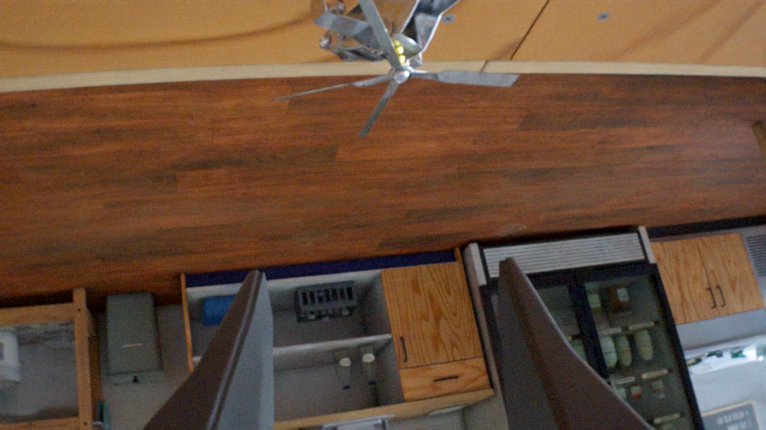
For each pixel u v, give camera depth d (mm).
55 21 366
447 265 4095
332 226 3480
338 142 2673
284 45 433
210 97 2217
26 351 3883
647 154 3360
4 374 3462
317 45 440
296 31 422
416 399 3732
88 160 2423
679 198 4115
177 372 4063
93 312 4004
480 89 2494
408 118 2599
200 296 3790
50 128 2181
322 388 4209
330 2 403
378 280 4028
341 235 3622
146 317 3826
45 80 413
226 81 2152
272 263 3832
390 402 3990
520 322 114
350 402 4216
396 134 2700
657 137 3185
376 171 2979
